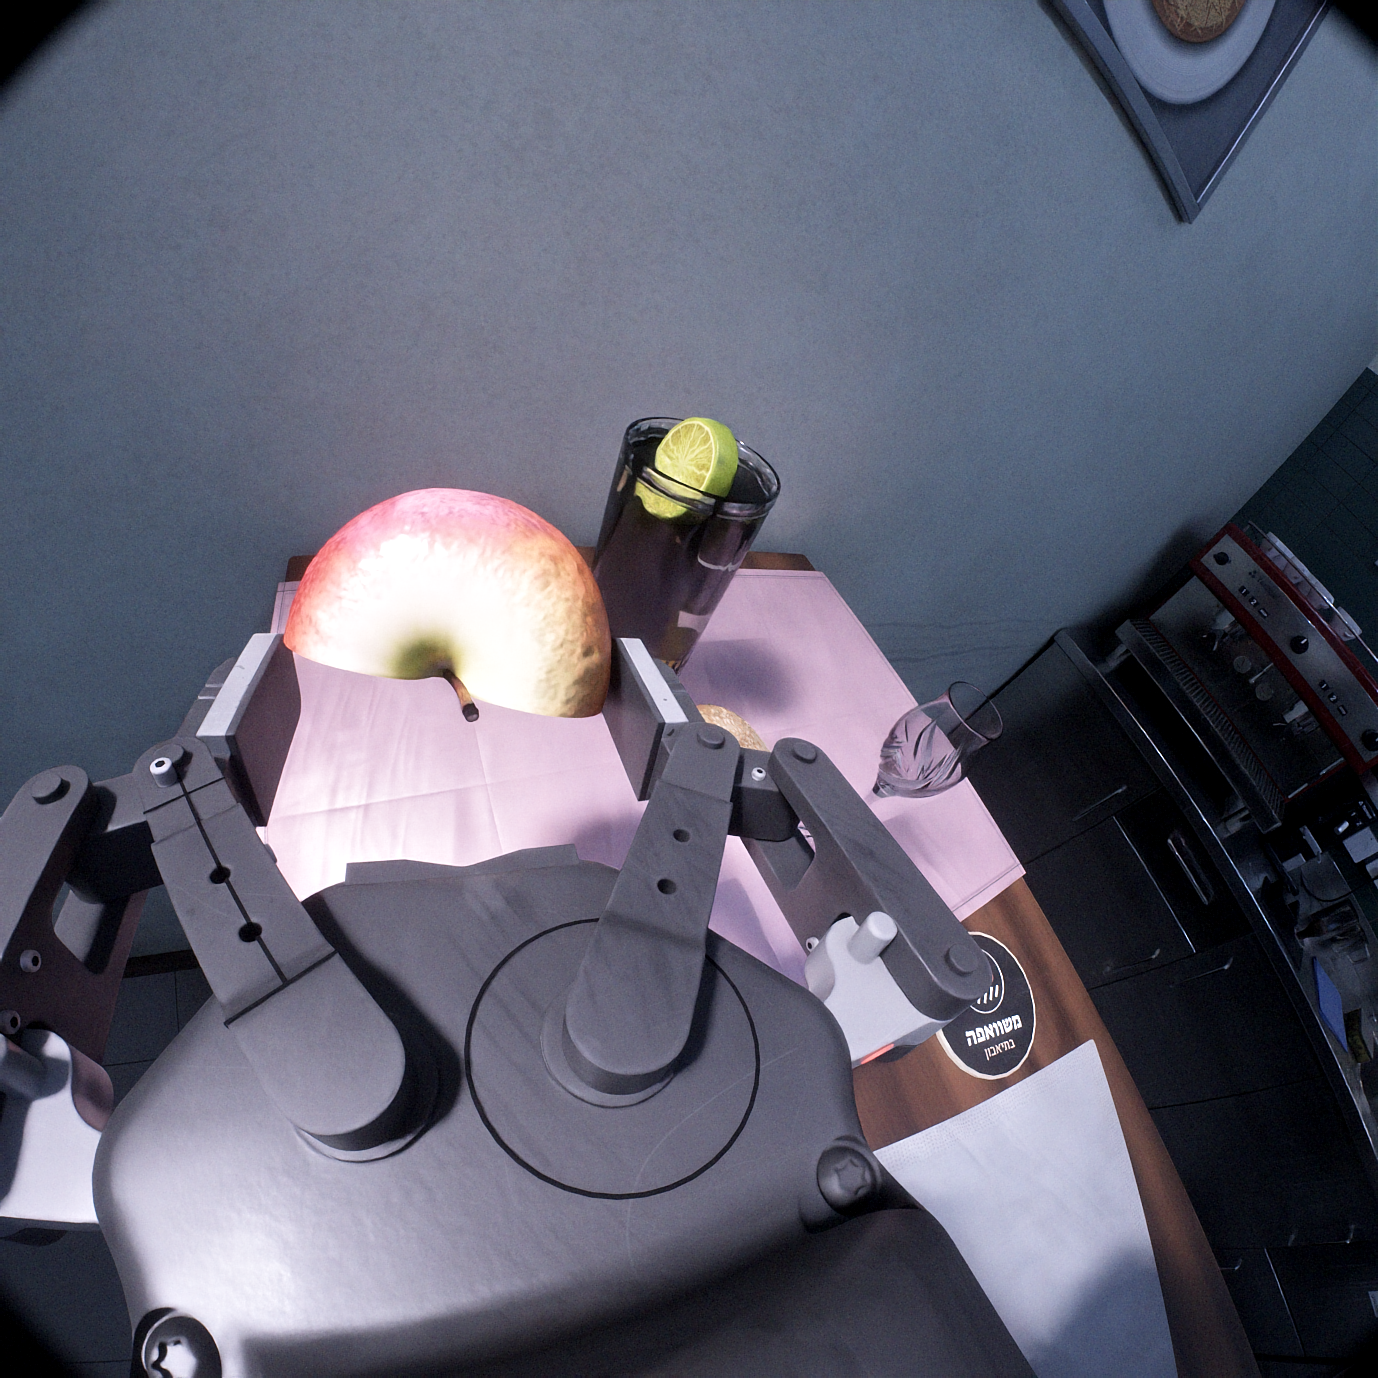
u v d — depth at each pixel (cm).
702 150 20.5
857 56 17.3
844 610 47.6
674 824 6.9
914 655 90.6
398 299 21.4
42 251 9.6
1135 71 17.7
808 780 9.4
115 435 18.1
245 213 14.3
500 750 26.6
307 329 20.2
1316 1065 61.2
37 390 13.6
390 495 30.7
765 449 40.7
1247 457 81.9
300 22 8.9
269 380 21.2
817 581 49.2
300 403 23.1
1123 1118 23.9
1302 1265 47.2
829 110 19.9
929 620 81.0
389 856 21.0
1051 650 121.2
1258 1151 67.4
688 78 17.0
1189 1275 16.6
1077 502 68.4
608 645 11.2
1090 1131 22.8
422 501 8.8
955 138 22.3
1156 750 97.9
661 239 24.2
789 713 36.3
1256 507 105.1
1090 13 14.1
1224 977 83.4
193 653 31.5
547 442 32.8
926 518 57.4
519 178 18.9
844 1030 6.1
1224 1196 71.1
